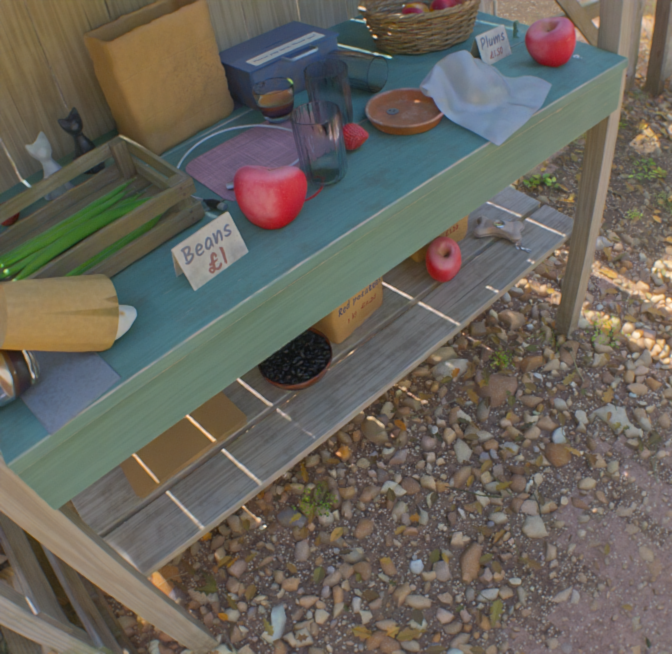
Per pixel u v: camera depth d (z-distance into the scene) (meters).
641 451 1.369
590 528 1.262
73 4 0.866
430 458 1.455
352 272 0.806
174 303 0.699
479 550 1.281
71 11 0.871
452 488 1.383
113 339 0.650
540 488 1.371
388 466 1.474
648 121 2.350
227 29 1.083
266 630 1.209
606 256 1.834
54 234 0.785
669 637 1.065
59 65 0.911
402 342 1.237
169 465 1.098
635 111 2.418
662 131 2.264
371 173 0.822
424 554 1.309
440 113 0.870
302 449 1.100
